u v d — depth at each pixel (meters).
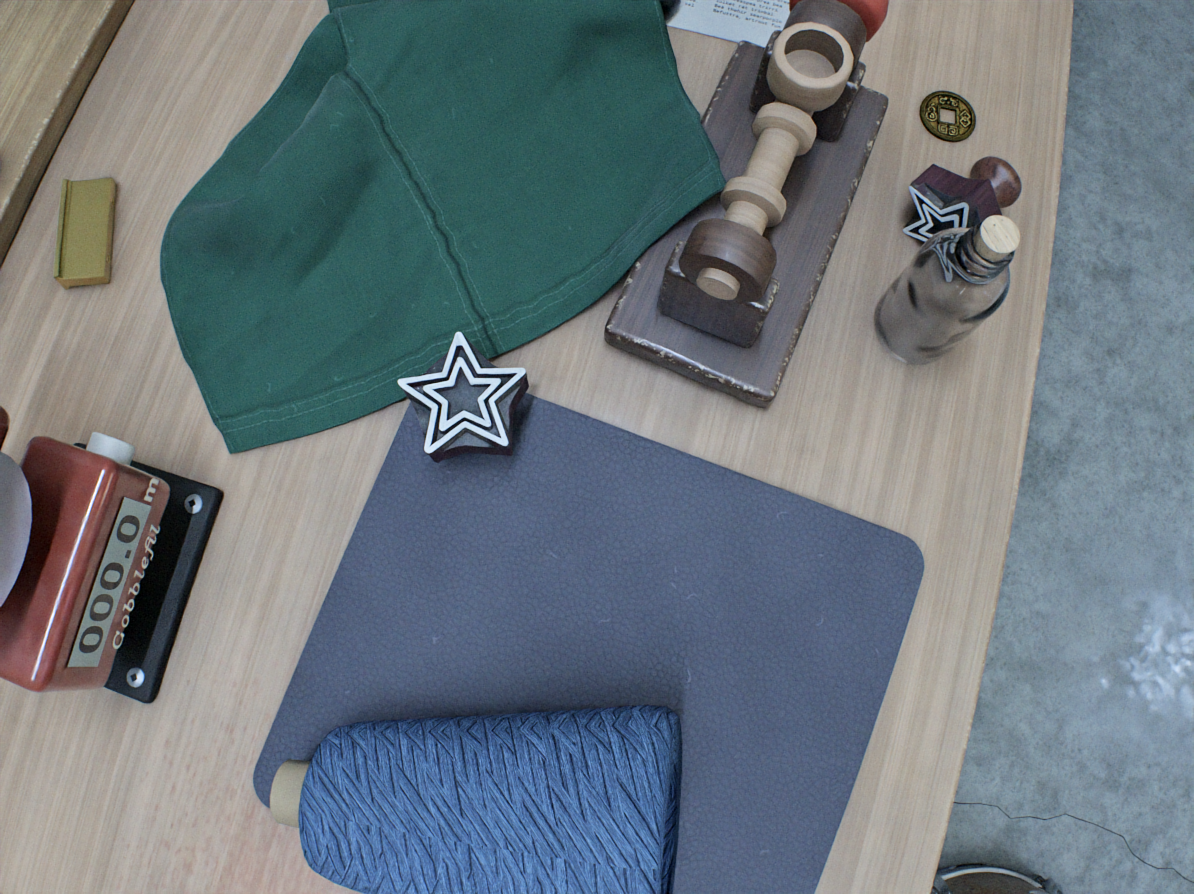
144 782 0.364
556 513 0.387
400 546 0.384
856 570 0.379
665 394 0.402
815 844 0.353
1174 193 1.368
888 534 0.383
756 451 0.396
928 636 0.376
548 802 0.279
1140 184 1.372
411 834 0.287
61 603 0.297
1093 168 1.378
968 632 0.376
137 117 0.441
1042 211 0.423
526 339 0.405
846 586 0.378
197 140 0.437
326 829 0.298
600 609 0.377
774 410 0.400
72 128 0.441
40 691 0.293
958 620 0.377
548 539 0.384
